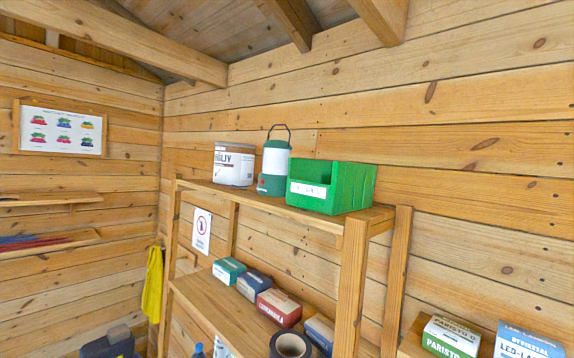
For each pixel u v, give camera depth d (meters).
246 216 1.169
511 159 0.539
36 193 1.402
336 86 0.834
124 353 1.547
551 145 0.500
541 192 0.508
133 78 1.714
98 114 1.579
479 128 0.575
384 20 0.587
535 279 0.513
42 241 1.337
